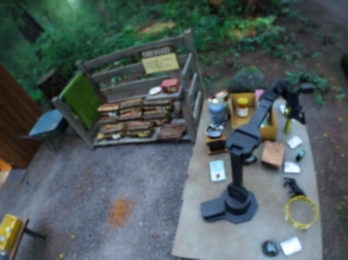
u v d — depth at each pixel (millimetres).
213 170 1154
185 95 1902
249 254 905
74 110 2570
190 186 1159
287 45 3261
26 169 3565
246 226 968
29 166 3596
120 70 2563
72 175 2989
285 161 1063
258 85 2605
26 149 3502
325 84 2492
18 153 3340
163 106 2623
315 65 2763
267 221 948
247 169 1108
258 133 640
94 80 2778
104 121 2942
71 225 2538
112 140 2922
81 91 2635
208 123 1353
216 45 3857
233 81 2714
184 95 1903
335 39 2924
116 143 2895
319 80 2318
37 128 3151
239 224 983
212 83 3124
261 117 652
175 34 4591
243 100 1194
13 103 3026
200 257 964
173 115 2800
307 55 2932
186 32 1899
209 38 3959
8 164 3531
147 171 2577
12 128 3119
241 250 924
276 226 924
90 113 2902
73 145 3382
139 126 2609
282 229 908
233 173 780
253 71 2473
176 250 1013
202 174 1174
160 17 6447
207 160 1210
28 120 3428
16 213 3058
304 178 985
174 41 2050
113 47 5174
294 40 3321
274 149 1029
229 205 954
